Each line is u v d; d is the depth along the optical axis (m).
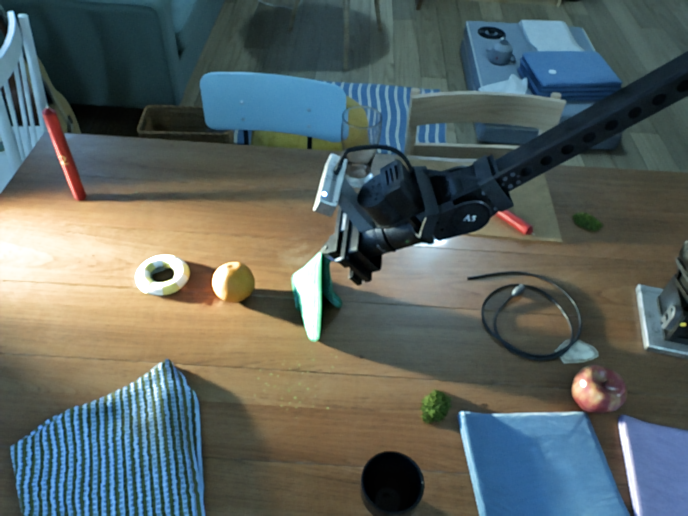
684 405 0.911
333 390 0.899
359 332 0.979
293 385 0.902
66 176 1.133
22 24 1.600
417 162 1.312
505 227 1.173
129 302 1.001
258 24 3.424
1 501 0.764
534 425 0.868
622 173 1.324
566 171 1.320
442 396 0.888
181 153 1.301
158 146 1.315
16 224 1.120
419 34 3.431
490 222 1.182
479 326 0.999
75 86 2.414
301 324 0.985
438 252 1.121
